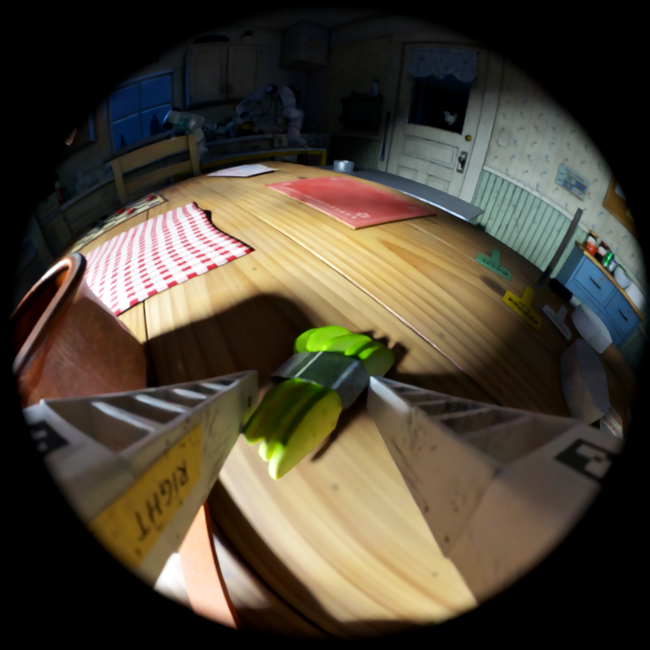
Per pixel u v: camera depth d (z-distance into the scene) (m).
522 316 0.167
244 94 1.281
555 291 0.225
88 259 0.204
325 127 2.004
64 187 0.657
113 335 0.064
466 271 0.211
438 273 0.200
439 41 0.508
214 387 0.066
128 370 0.068
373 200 0.336
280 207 0.295
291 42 0.975
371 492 0.078
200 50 0.587
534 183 0.857
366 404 0.108
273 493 0.075
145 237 0.234
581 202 0.605
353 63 1.155
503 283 0.207
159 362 0.112
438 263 0.214
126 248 0.213
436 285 0.185
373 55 0.968
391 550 0.057
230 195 0.354
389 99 1.259
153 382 0.102
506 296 0.185
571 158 0.494
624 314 0.415
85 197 0.789
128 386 0.066
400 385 0.084
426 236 0.262
